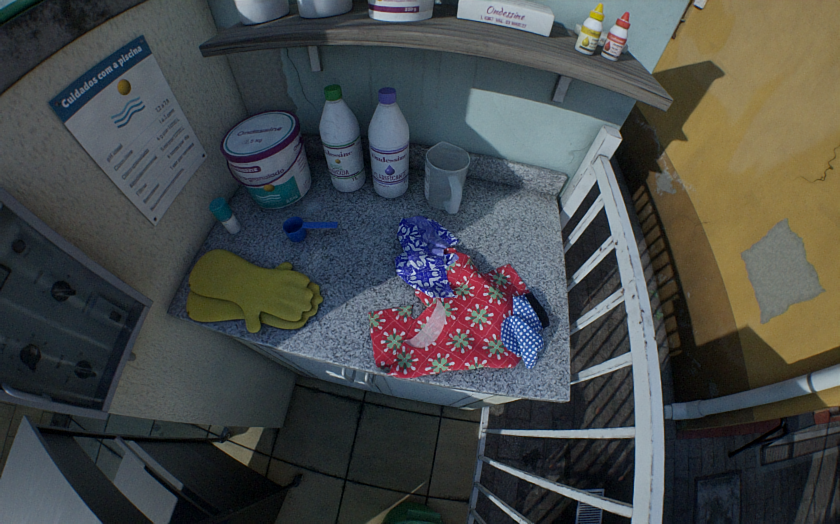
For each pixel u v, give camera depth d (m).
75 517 0.237
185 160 0.489
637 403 0.327
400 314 0.537
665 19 0.303
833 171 0.490
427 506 1.051
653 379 0.317
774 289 0.784
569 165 0.641
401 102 0.588
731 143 1.037
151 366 0.475
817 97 0.496
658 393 0.308
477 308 0.524
